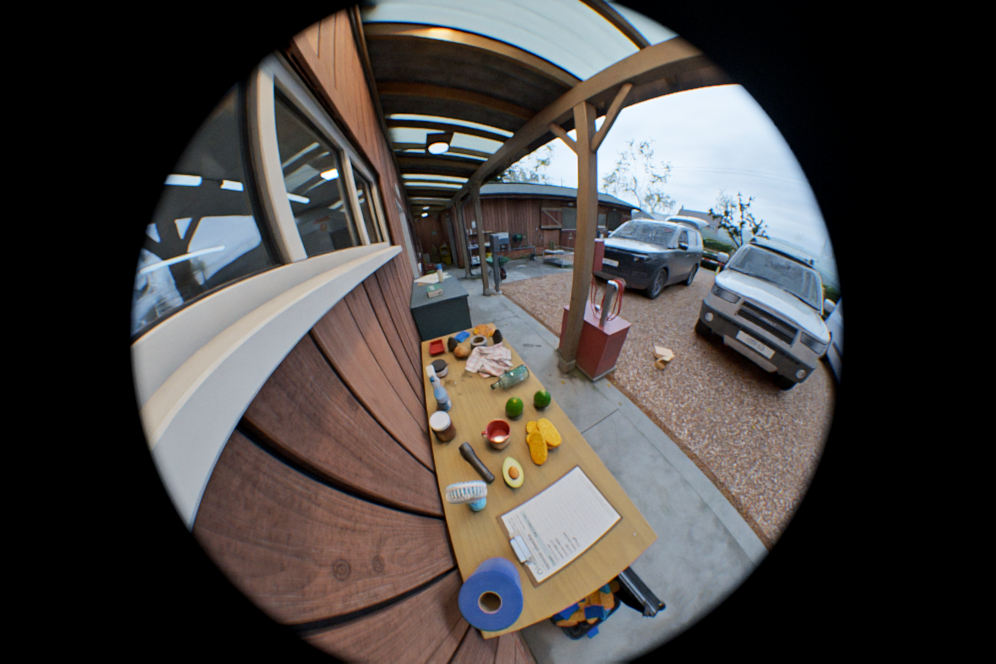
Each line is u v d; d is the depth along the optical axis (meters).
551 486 0.451
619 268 3.342
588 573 0.226
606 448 1.202
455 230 6.450
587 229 1.144
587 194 1.003
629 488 0.896
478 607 0.134
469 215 6.329
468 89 0.825
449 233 7.856
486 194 5.564
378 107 0.755
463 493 0.338
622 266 3.232
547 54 0.403
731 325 1.245
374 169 0.733
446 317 1.305
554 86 0.691
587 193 0.999
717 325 1.438
